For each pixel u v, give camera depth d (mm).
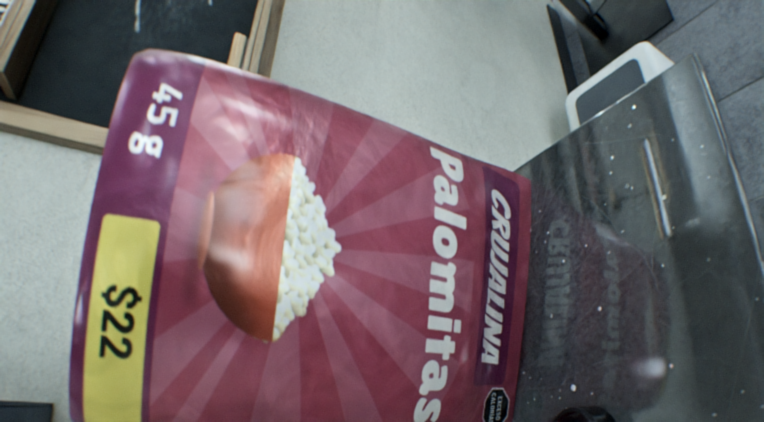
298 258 124
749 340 117
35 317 329
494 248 194
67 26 382
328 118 139
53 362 332
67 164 370
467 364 172
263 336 119
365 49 683
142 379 101
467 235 170
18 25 319
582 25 1192
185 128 108
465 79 846
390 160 150
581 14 1051
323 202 130
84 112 380
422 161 160
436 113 757
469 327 172
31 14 331
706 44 848
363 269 137
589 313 177
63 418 327
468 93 839
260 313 118
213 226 111
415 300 149
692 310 136
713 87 143
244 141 118
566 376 184
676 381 138
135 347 100
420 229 152
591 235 180
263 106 124
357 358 136
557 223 199
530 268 212
